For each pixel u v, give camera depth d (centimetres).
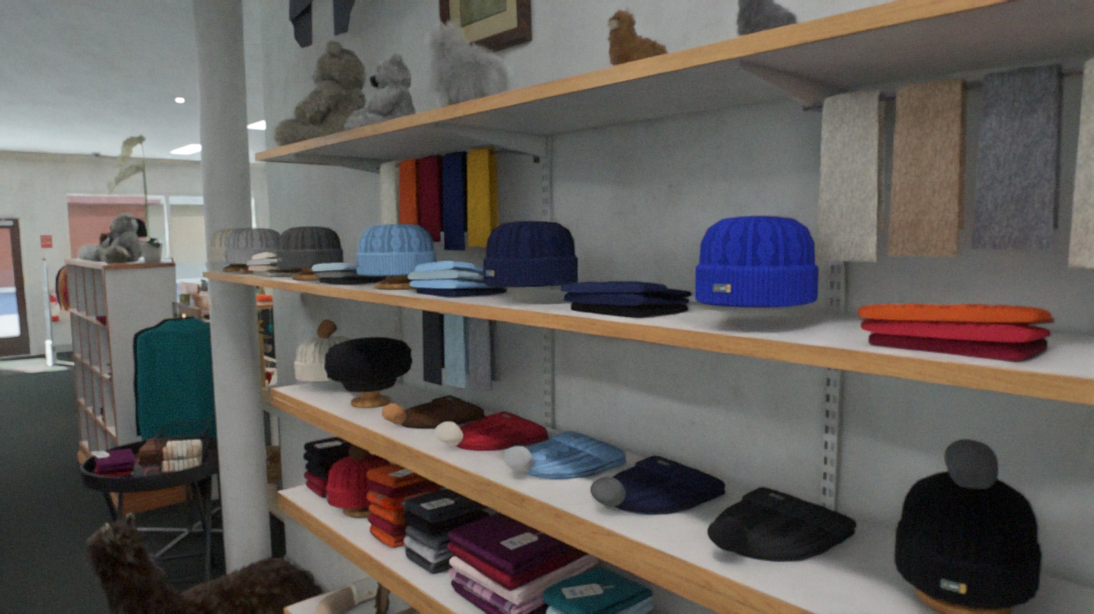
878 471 133.7
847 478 138.4
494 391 221.8
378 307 272.9
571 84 130.5
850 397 136.7
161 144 965.0
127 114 718.1
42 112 696.6
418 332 252.6
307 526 240.6
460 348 208.1
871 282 132.0
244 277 266.9
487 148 192.2
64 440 615.9
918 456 128.0
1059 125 98.5
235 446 329.3
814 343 101.1
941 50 102.2
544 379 201.5
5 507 463.6
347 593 264.8
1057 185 99.3
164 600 288.0
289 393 247.3
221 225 318.2
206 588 302.2
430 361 220.8
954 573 95.3
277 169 336.0
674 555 122.1
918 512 101.3
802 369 143.8
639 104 146.3
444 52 169.7
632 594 157.7
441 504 199.1
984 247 104.5
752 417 153.4
